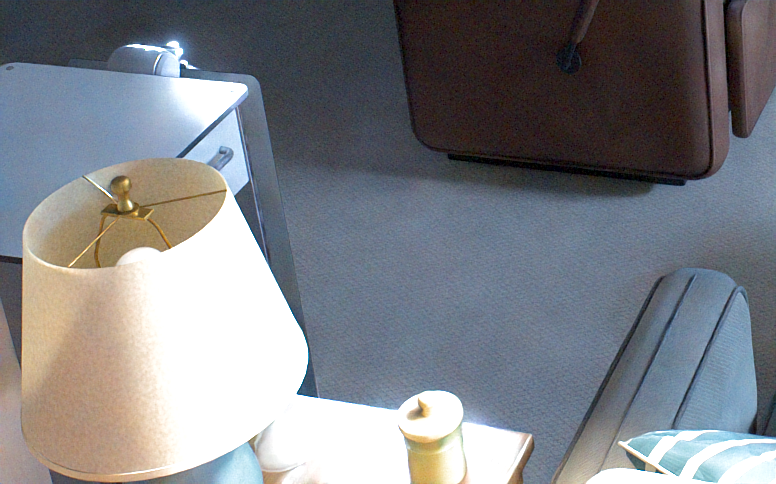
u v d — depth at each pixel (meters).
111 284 1.586
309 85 4.320
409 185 3.832
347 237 3.650
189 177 1.780
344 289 3.469
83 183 1.748
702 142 3.572
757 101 3.771
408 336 3.307
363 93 4.259
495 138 3.725
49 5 4.896
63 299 1.596
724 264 3.459
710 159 3.600
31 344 1.641
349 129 4.092
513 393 3.123
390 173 3.887
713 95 3.537
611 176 3.797
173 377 1.620
